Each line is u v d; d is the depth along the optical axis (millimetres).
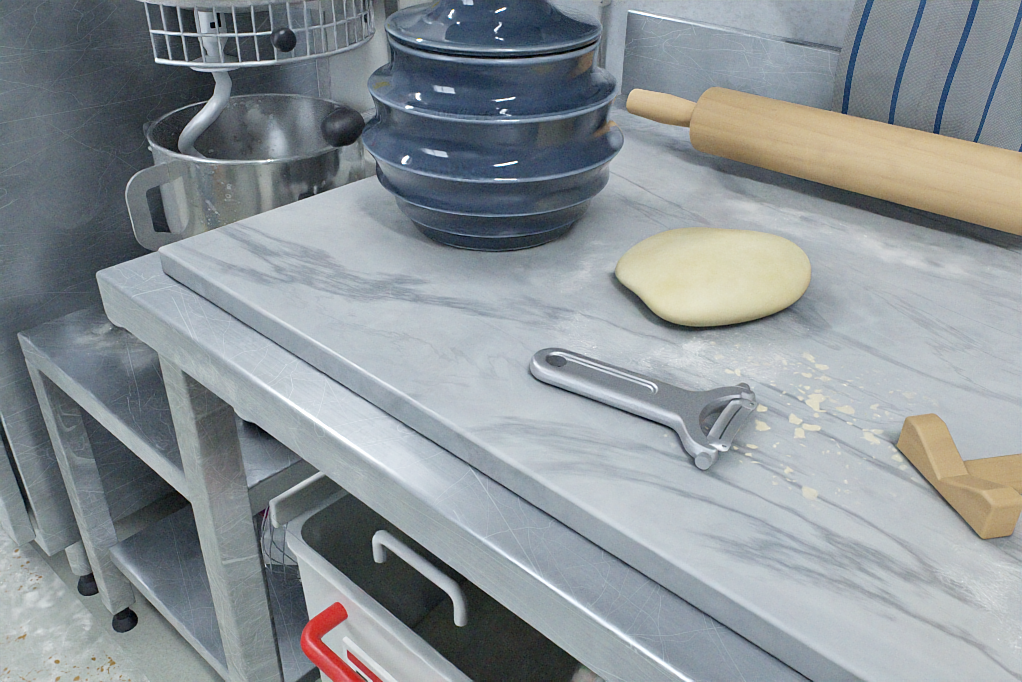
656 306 586
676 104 843
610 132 678
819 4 934
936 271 672
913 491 460
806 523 438
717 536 430
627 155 872
